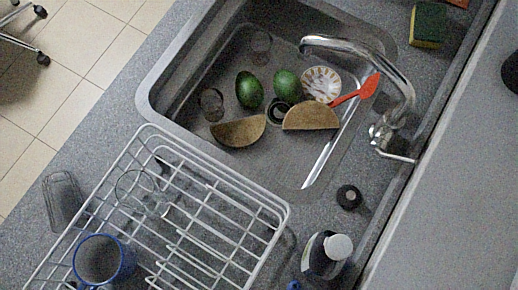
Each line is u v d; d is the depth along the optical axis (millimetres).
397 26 926
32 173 1762
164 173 826
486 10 866
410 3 945
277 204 803
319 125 998
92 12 2017
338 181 815
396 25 927
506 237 551
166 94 923
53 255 778
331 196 806
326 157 847
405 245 550
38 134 1820
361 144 839
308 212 797
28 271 770
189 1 956
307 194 807
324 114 1000
